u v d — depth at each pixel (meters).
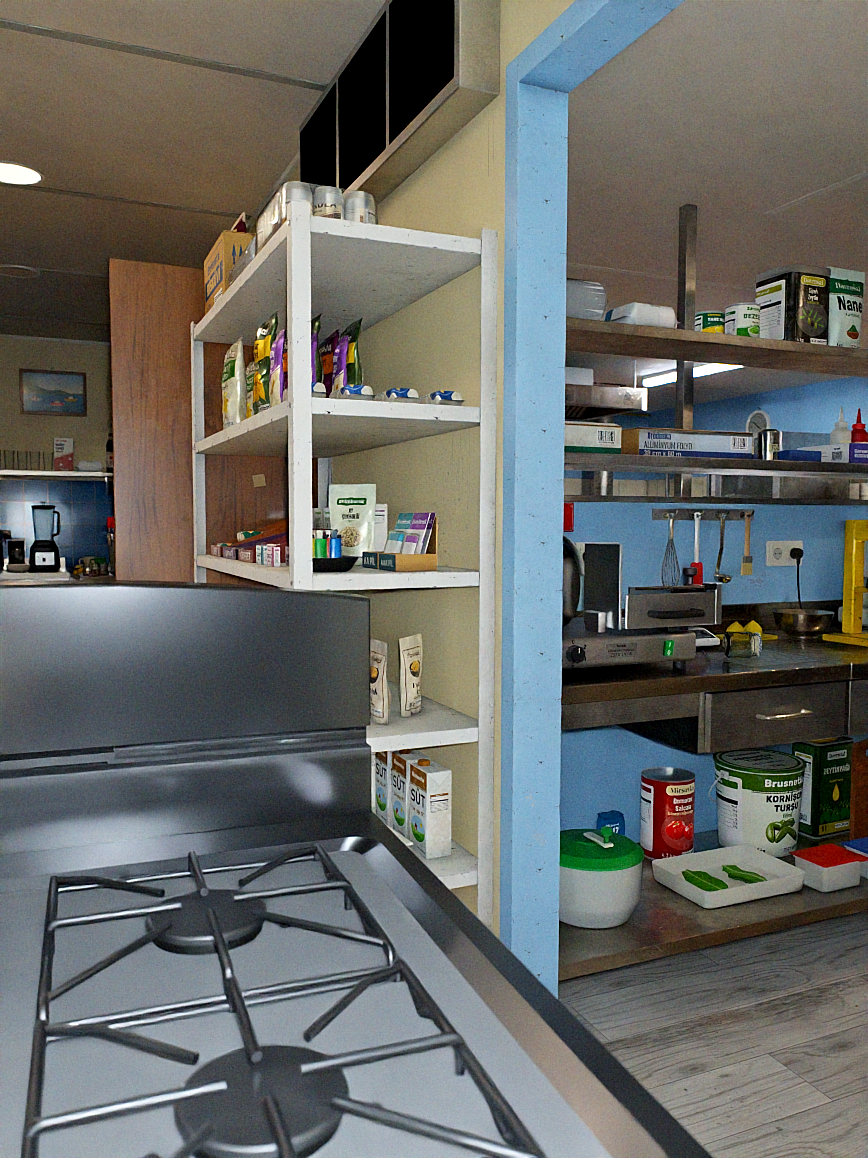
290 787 0.932
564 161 1.785
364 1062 0.540
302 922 0.675
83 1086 0.516
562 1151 0.464
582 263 3.489
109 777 0.869
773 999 2.358
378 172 2.216
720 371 5.970
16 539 6.187
